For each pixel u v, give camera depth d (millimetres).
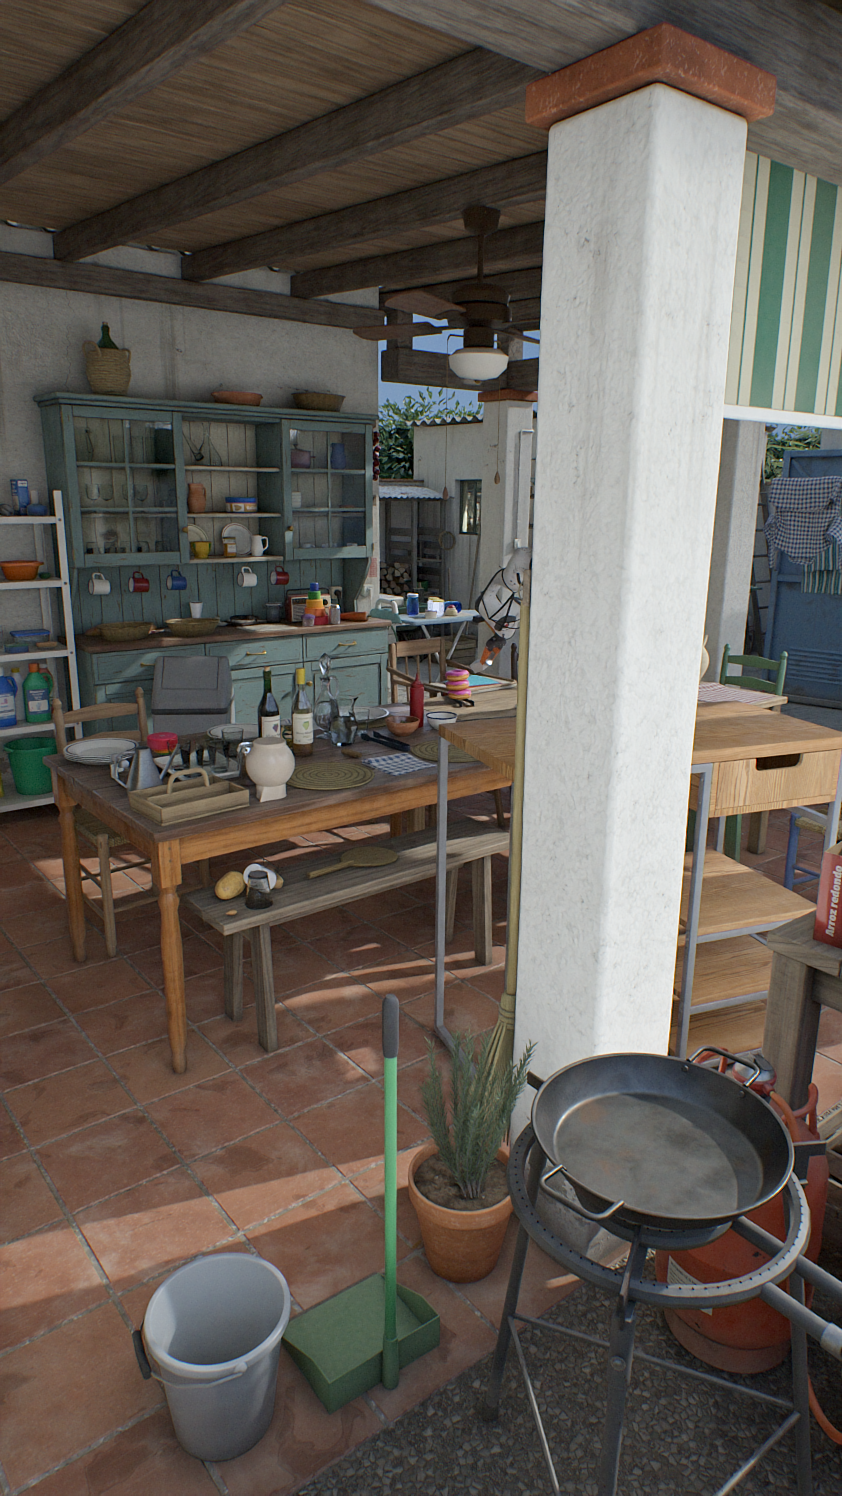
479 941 3369
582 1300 1963
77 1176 2303
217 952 3443
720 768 2470
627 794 1782
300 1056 2805
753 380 2211
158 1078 2692
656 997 1989
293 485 5644
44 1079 2687
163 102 2708
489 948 3361
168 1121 2509
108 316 4815
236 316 5230
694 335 1627
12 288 4521
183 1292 1728
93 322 4777
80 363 4780
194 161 3266
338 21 2146
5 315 4527
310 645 5420
